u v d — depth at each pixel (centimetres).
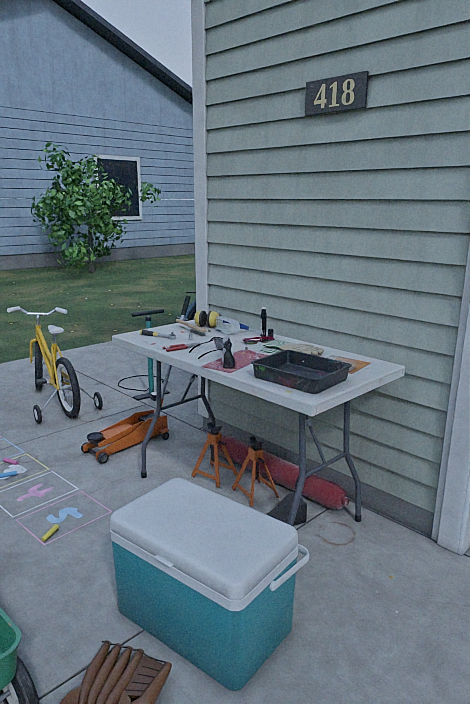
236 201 265.5
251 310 271.7
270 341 232.1
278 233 249.3
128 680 150.3
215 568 145.9
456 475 204.1
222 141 263.5
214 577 143.7
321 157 223.8
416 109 191.1
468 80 176.2
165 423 311.9
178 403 269.5
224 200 271.6
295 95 227.5
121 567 171.7
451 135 184.3
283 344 228.0
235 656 147.2
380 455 232.0
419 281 202.7
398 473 227.8
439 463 211.4
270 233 252.9
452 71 179.7
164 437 307.7
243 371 199.4
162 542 156.8
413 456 220.7
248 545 155.7
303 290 244.9
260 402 281.7
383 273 213.3
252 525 165.3
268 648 160.9
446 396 204.3
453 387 200.0
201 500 178.8
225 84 255.0
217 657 151.1
